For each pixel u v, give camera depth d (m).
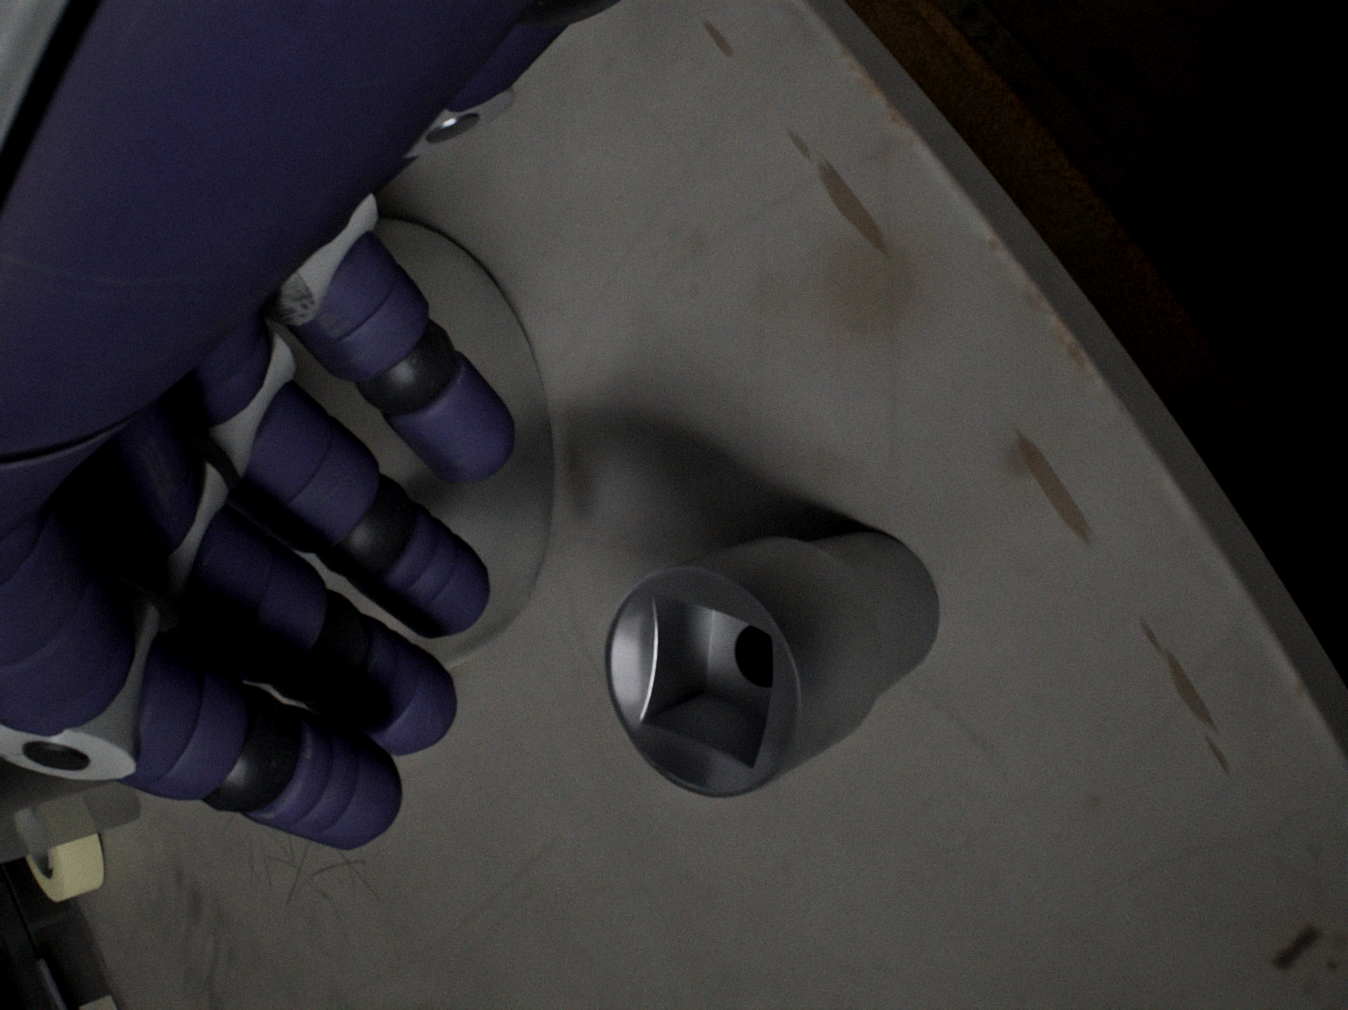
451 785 0.241
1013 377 0.149
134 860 0.377
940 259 0.154
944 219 0.152
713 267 0.179
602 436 0.199
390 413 0.143
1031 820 0.155
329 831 0.102
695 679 0.150
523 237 0.204
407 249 0.195
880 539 0.162
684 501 0.189
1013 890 0.158
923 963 0.170
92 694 0.075
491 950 0.242
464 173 0.212
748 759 0.134
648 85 0.182
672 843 0.201
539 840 0.225
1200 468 0.151
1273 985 0.133
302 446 0.123
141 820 0.364
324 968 0.294
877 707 0.170
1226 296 0.781
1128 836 0.146
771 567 0.135
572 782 0.216
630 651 0.143
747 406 0.178
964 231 0.151
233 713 0.090
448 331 0.186
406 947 0.264
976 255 0.150
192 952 0.357
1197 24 0.757
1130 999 0.147
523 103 0.200
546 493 0.200
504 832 0.232
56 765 0.081
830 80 0.160
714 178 0.176
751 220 0.173
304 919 0.296
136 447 0.084
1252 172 0.752
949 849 0.165
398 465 0.172
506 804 0.230
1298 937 0.130
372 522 0.133
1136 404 0.146
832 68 0.160
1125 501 0.141
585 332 0.198
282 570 0.111
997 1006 0.162
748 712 0.148
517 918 0.234
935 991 0.169
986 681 0.158
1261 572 0.143
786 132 0.167
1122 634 0.144
